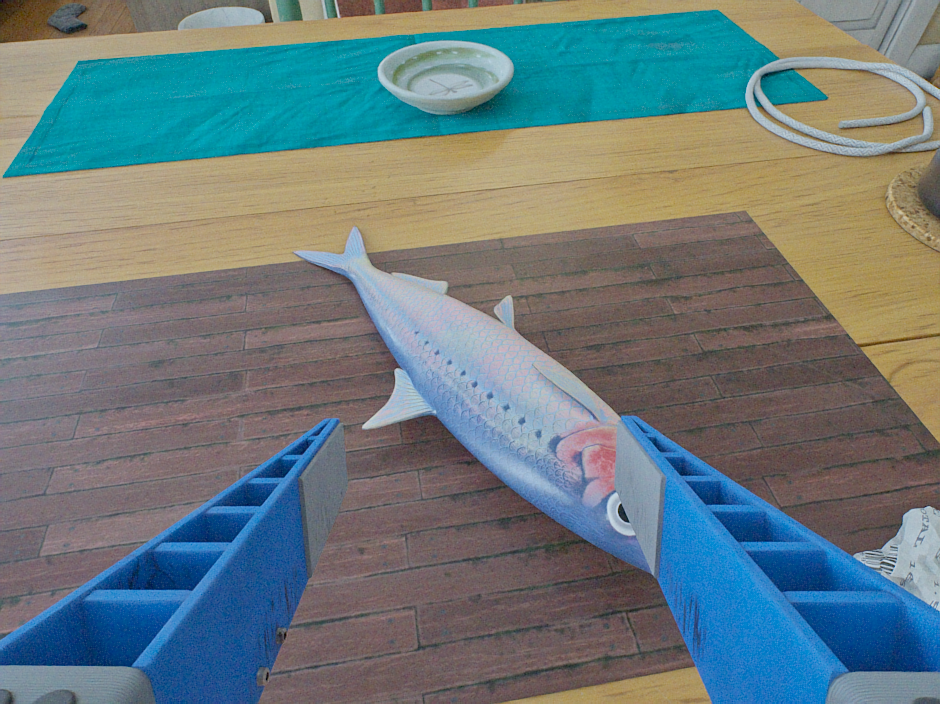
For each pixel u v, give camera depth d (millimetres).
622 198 350
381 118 419
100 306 294
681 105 424
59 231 338
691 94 435
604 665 183
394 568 204
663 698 177
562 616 192
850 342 270
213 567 86
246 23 1898
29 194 364
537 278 303
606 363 264
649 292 294
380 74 411
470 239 327
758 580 80
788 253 314
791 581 89
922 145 376
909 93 433
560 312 286
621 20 534
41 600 199
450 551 208
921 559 183
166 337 279
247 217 344
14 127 421
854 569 83
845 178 360
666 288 296
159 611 79
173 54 500
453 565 204
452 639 188
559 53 488
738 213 337
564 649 186
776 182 359
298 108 431
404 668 183
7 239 334
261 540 100
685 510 107
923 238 316
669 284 298
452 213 343
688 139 394
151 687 66
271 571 105
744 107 421
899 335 273
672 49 489
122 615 80
